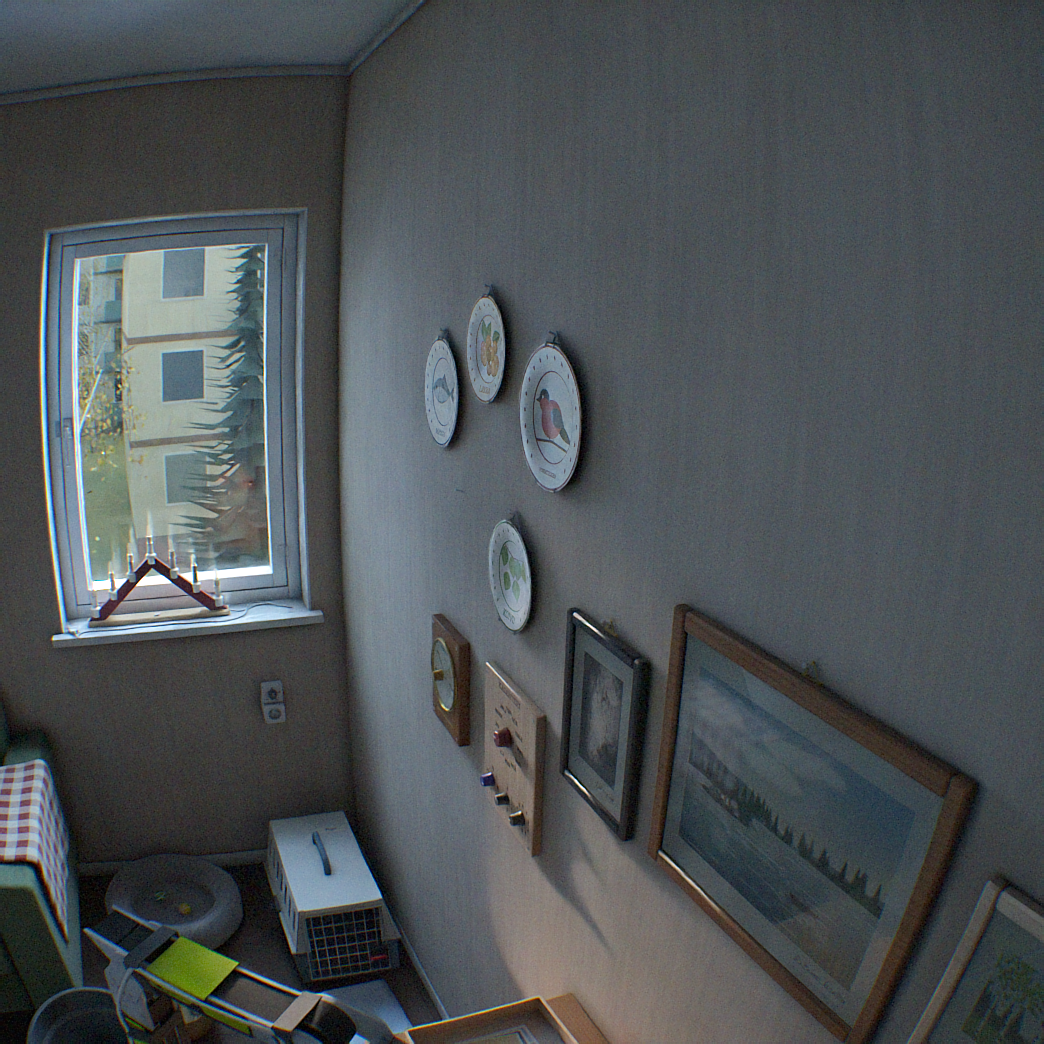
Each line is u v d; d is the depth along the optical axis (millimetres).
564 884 1268
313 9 1614
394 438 1932
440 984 2083
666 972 990
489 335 1345
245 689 2589
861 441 654
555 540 1202
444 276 1542
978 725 550
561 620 1205
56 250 2112
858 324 640
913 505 607
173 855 2538
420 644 1874
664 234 883
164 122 2038
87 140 1952
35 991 1635
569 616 1140
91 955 2101
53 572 2249
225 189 2179
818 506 711
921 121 527
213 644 2512
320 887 2233
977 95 464
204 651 2506
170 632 2403
